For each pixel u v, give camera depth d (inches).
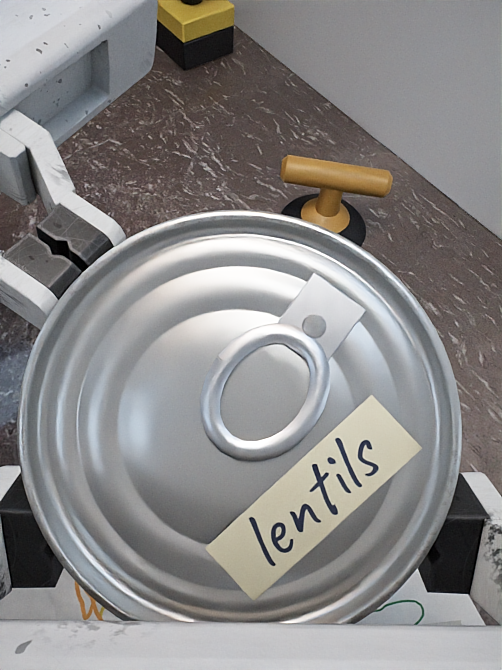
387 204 20.00
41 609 12.40
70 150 20.45
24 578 4.02
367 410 3.60
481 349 16.92
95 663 2.32
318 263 3.61
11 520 3.85
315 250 3.63
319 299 3.57
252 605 3.67
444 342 16.97
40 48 5.94
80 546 3.74
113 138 20.95
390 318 3.60
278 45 23.83
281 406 3.64
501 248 19.21
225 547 3.66
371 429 3.60
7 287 5.18
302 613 3.68
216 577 3.68
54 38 6.05
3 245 17.89
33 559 3.96
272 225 3.56
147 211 19.08
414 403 3.59
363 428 3.60
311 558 3.64
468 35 16.55
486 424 15.58
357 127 22.23
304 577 3.67
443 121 18.85
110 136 21.00
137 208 19.12
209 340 3.66
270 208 19.52
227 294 3.65
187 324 3.68
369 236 19.11
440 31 17.24
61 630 2.51
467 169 19.05
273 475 3.65
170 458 3.68
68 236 5.44
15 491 4.04
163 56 23.96
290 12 22.21
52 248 5.61
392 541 3.62
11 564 3.98
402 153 21.13
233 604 3.68
